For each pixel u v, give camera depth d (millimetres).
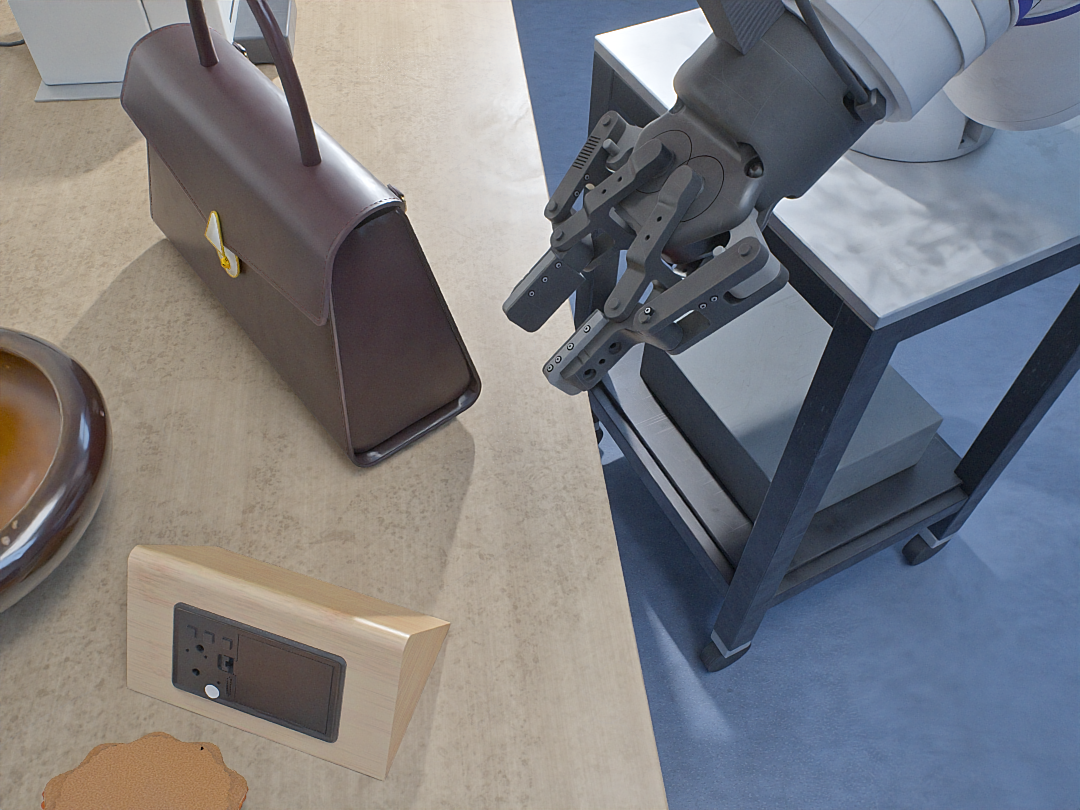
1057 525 1446
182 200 621
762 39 352
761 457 1121
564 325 664
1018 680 1288
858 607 1351
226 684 470
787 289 1303
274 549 546
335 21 912
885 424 1157
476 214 737
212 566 466
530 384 629
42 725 479
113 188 747
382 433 573
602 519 564
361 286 511
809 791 1189
